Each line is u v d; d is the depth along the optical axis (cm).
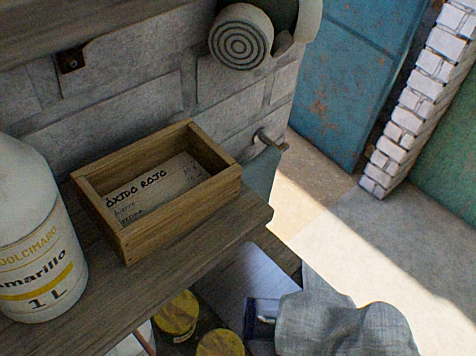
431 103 171.8
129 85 48.8
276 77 70.1
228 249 46.7
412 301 185.7
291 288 89.3
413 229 210.4
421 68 167.5
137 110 51.5
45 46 15.1
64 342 38.4
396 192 224.8
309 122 232.1
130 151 46.4
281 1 47.7
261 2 47.0
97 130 48.9
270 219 50.7
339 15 185.0
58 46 15.4
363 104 197.3
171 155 51.7
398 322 70.4
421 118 178.5
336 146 224.4
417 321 180.1
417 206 220.0
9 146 28.2
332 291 89.9
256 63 49.2
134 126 52.9
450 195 215.1
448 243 207.0
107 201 47.0
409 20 161.6
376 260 197.2
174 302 78.0
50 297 36.3
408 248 203.0
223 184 45.9
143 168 49.7
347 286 187.4
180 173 50.5
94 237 45.4
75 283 38.4
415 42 218.3
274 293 88.2
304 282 90.8
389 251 201.0
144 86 50.1
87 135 48.3
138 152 47.3
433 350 172.8
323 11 190.6
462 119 190.4
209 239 46.4
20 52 14.5
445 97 176.7
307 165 231.6
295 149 238.6
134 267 43.6
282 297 84.5
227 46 48.3
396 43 170.2
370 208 216.4
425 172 219.2
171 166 51.0
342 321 73.9
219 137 69.5
